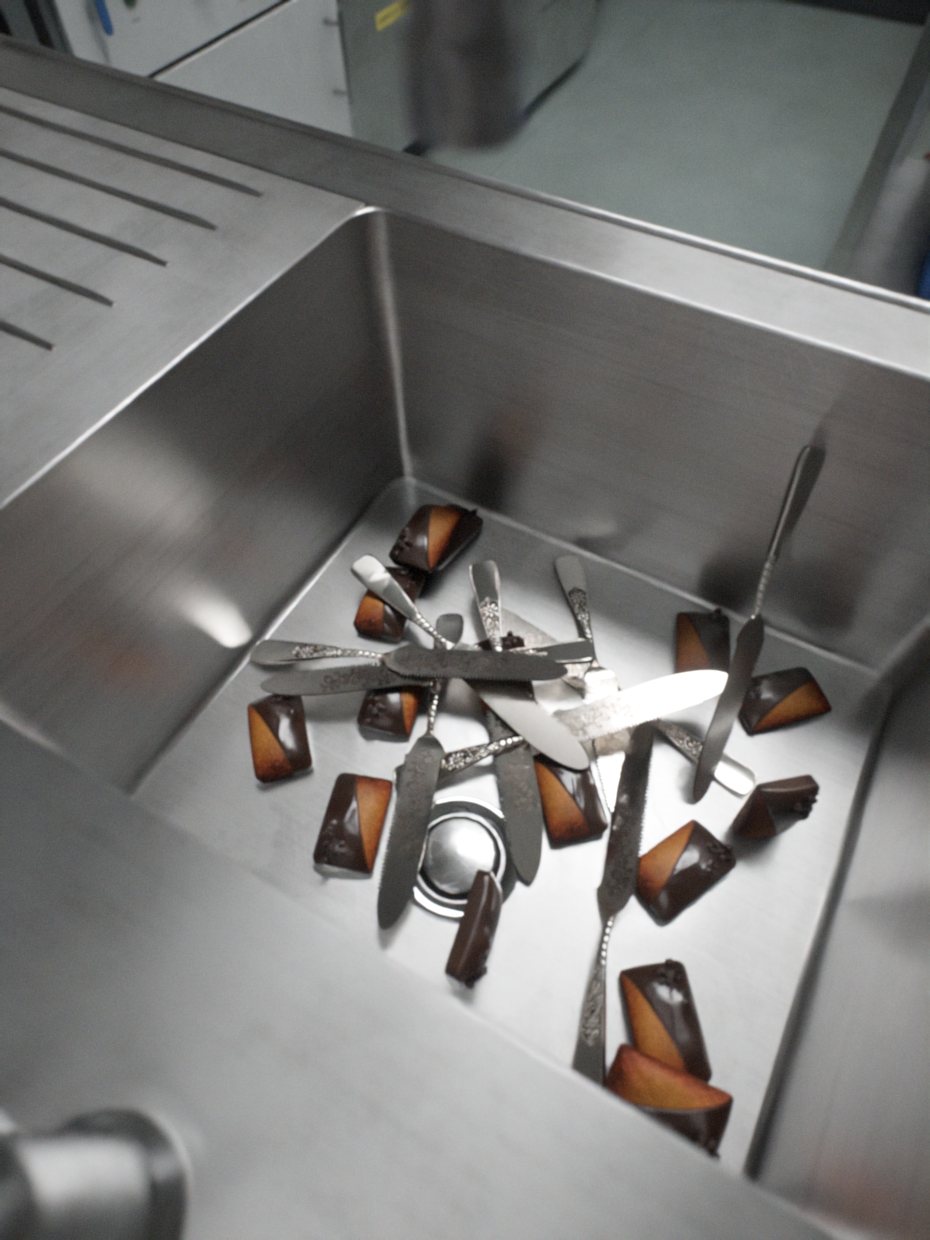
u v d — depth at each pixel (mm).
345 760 598
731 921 533
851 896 508
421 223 546
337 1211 237
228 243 527
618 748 597
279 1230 234
